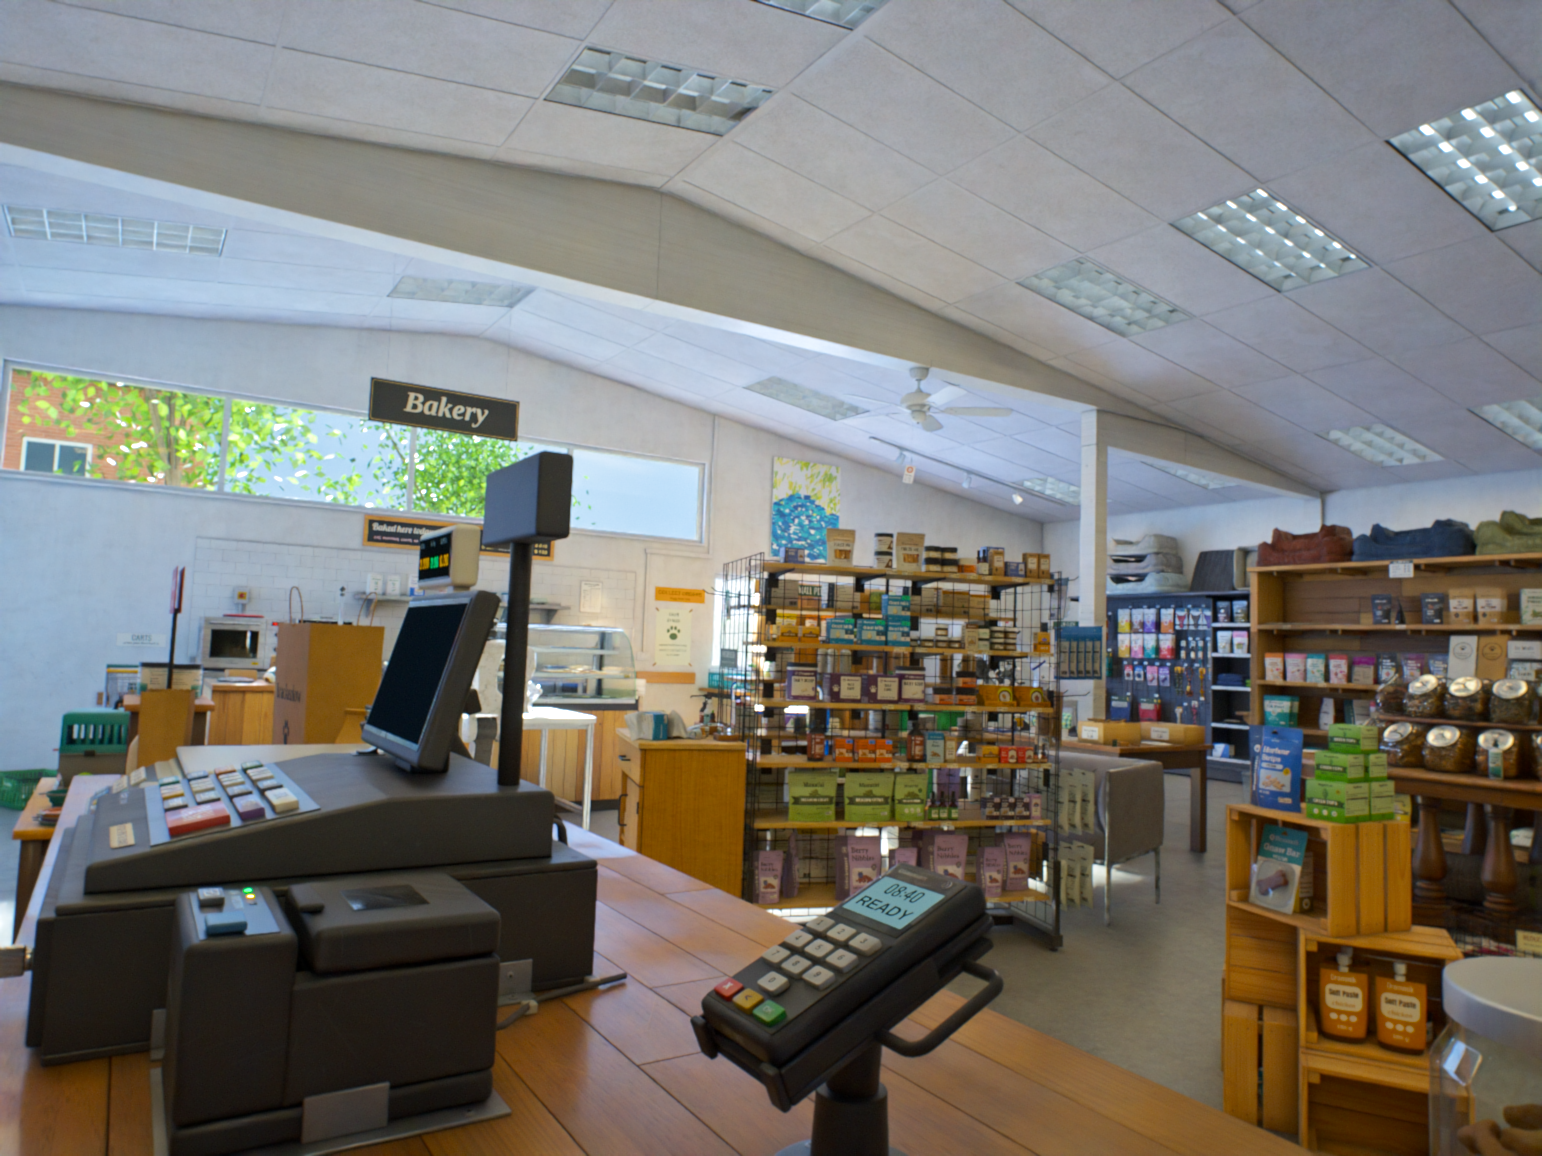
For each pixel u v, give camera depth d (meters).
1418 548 7.008
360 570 9.004
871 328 7.320
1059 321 7.475
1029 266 6.714
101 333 8.032
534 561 9.892
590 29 4.533
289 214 5.268
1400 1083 2.328
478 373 9.676
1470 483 9.411
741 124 5.570
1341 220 5.641
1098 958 4.180
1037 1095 0.721
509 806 0.915
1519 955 4.214
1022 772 4.728
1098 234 6.181
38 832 3.060
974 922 0.601
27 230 6.421
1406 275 6.110
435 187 5.653
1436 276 6.070
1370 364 7.402
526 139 5.578
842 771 8.655
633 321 8.735
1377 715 5.382
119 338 8.097
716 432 11.050
